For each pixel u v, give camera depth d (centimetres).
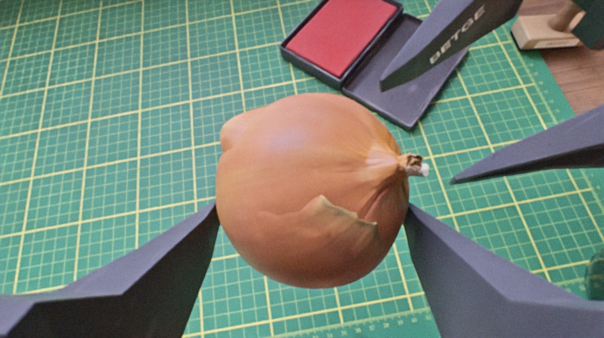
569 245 23.1
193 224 10.5
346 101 11.0
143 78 31.8
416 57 11.7
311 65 28.8
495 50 29.8
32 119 31.0
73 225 26.6
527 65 29.0
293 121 9.9
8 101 32.1
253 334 22.5
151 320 8.3
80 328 6.1
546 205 24.2
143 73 32.0
